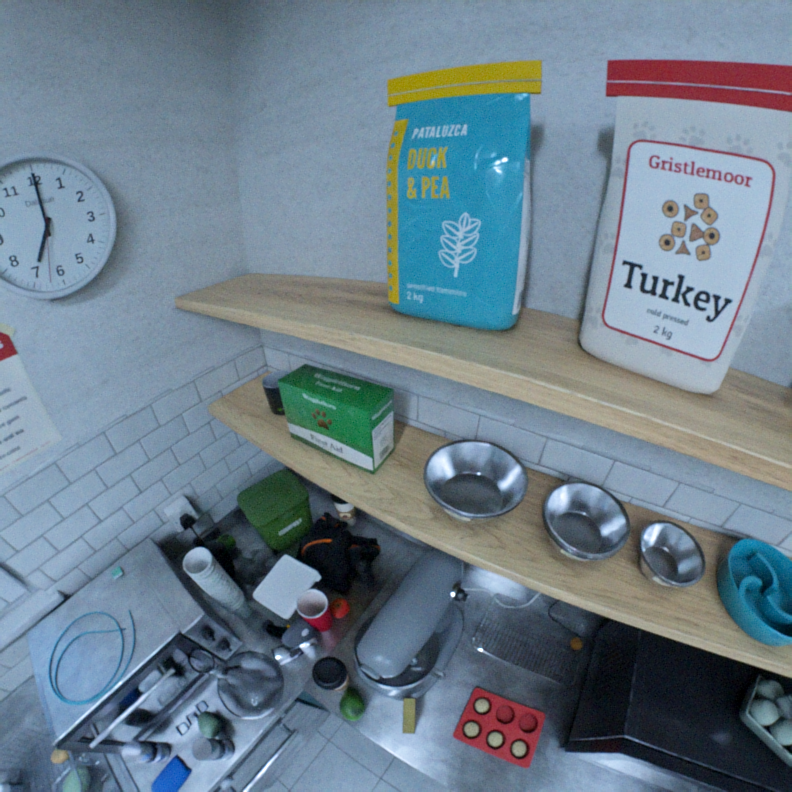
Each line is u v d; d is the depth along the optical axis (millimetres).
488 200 314
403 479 644
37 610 459
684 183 193
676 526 424
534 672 633
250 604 830
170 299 700
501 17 276
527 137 288
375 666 468
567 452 590
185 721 499
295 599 764
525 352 351
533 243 455
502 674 652
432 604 566
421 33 340
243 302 569
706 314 229
